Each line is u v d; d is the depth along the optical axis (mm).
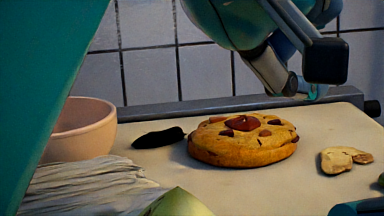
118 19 828
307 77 251
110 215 381
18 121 184
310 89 373
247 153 551
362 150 581
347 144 598
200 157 572
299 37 245
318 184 515
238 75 871
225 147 555
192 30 845
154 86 859
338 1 337
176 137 625
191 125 680
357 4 868
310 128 648
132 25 832
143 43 840
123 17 827
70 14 196
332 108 709
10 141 182
